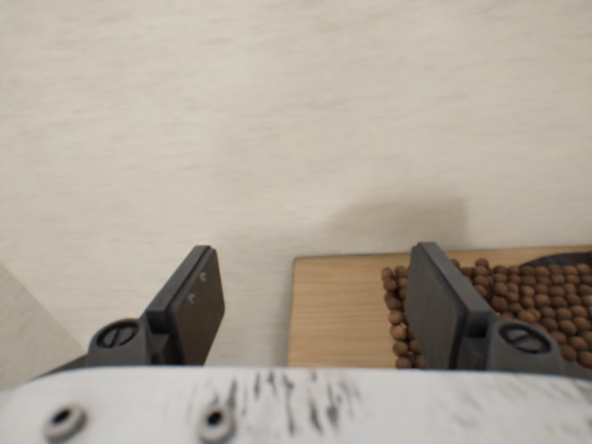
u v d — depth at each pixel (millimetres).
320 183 325
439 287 86
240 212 353
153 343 79
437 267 92
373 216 348
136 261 412
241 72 262
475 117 275
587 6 223
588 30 232
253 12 235
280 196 337
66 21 245
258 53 252
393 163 307
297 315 320
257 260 400
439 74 255
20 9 241
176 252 398
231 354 548
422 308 100
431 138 289
